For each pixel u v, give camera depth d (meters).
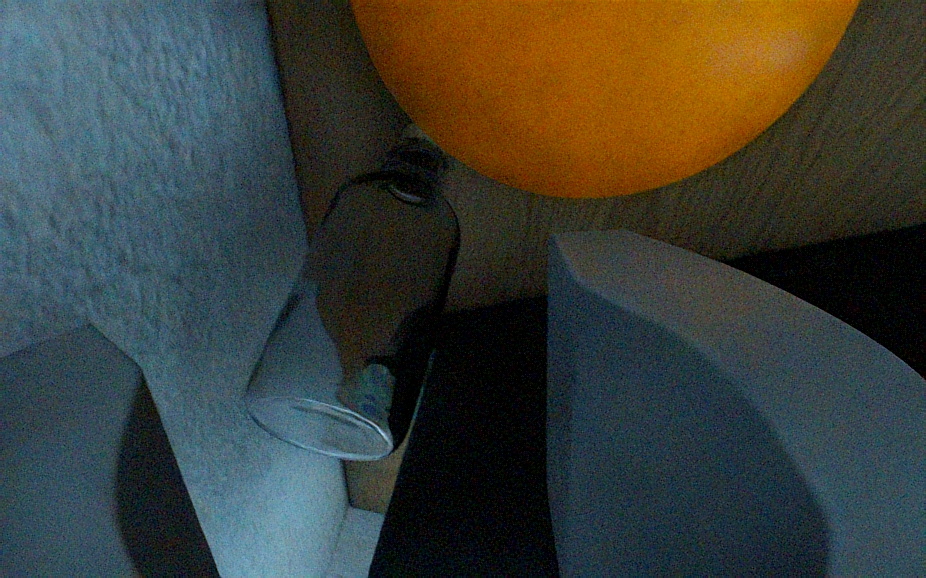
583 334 0.089
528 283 0.273
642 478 0.086
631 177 0.127
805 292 0.212
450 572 0.223
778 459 0.056
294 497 0.393
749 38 0.104
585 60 0.104
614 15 0.099
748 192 0.209
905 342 0.186
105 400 0.071
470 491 0.237
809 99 0.179
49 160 0.125
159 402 0.193
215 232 0.202
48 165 0.125
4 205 0.117
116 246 0.153
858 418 0.057
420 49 0.116
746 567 0.065
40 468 0.061
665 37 0.101
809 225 0.215
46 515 0.055
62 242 0.134
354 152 0.232
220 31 0.177
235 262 0.222
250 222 0.226
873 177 0.195
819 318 0.072
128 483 0.062
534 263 0.261
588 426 0.095
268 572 0.375
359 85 0.208
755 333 0.070
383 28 0.121
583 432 0.097
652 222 0.229
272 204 0.243
